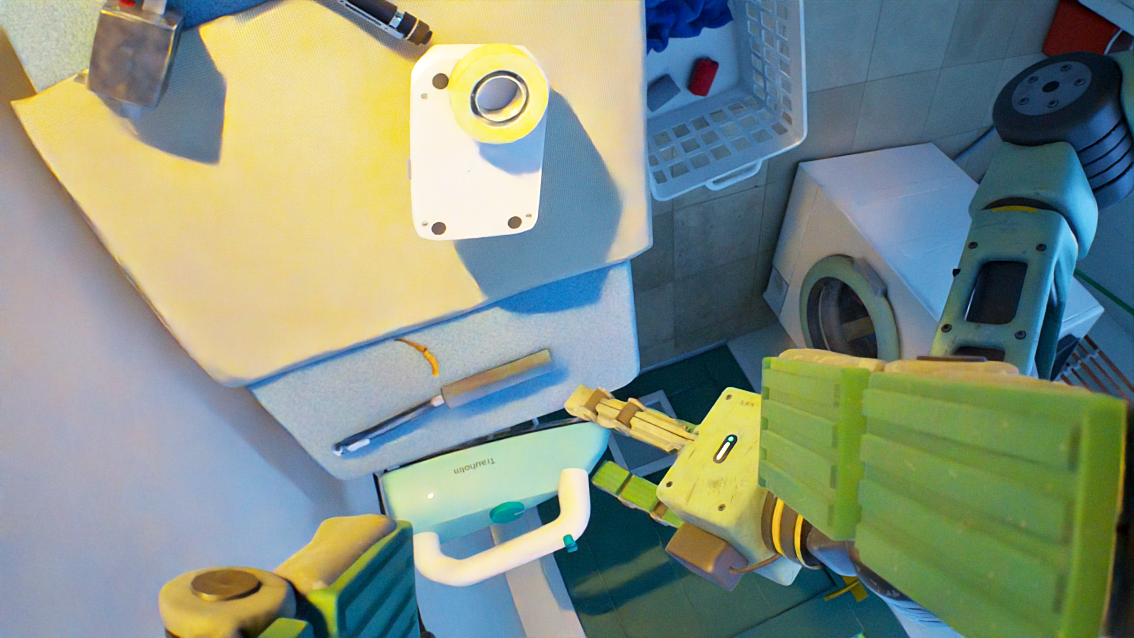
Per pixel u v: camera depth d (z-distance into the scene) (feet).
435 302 1.610
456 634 3.204
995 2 5.857
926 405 0.164
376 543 0.237
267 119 1.058
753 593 5.979
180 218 1.078
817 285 6.224
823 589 6.030
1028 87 1.352
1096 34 5.917
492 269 1.630
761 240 6.908
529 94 1.116
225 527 1.352
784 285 7.030
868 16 5.311
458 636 3.225
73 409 0.877
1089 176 1.265
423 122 1.100
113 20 0.705
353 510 2.454
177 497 1.174
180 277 1.156
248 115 1.030
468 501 2.102
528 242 1.628
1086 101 1.193
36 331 0.814
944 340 1.092
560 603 5.741
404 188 1.335
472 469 2.156
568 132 1.448
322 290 1.403
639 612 5.782
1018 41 6.456
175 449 1.243
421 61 1.071
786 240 6.773
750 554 1.068
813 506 0.236
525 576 5.893
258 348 1.409
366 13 0.979
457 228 1.263
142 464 1.073
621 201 1.668
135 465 1.044
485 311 1.740
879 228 5.654
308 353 1.505
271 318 1.375
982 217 1.228
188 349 1.308
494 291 1.687
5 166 0.779
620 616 5.740
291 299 1.371
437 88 1.075
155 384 1.241
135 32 0.740
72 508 0.778
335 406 1.703
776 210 6.663
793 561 1.055
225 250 1.188
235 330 1.336
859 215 5.743
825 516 0.224
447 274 1.568
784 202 6.629
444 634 2.979
